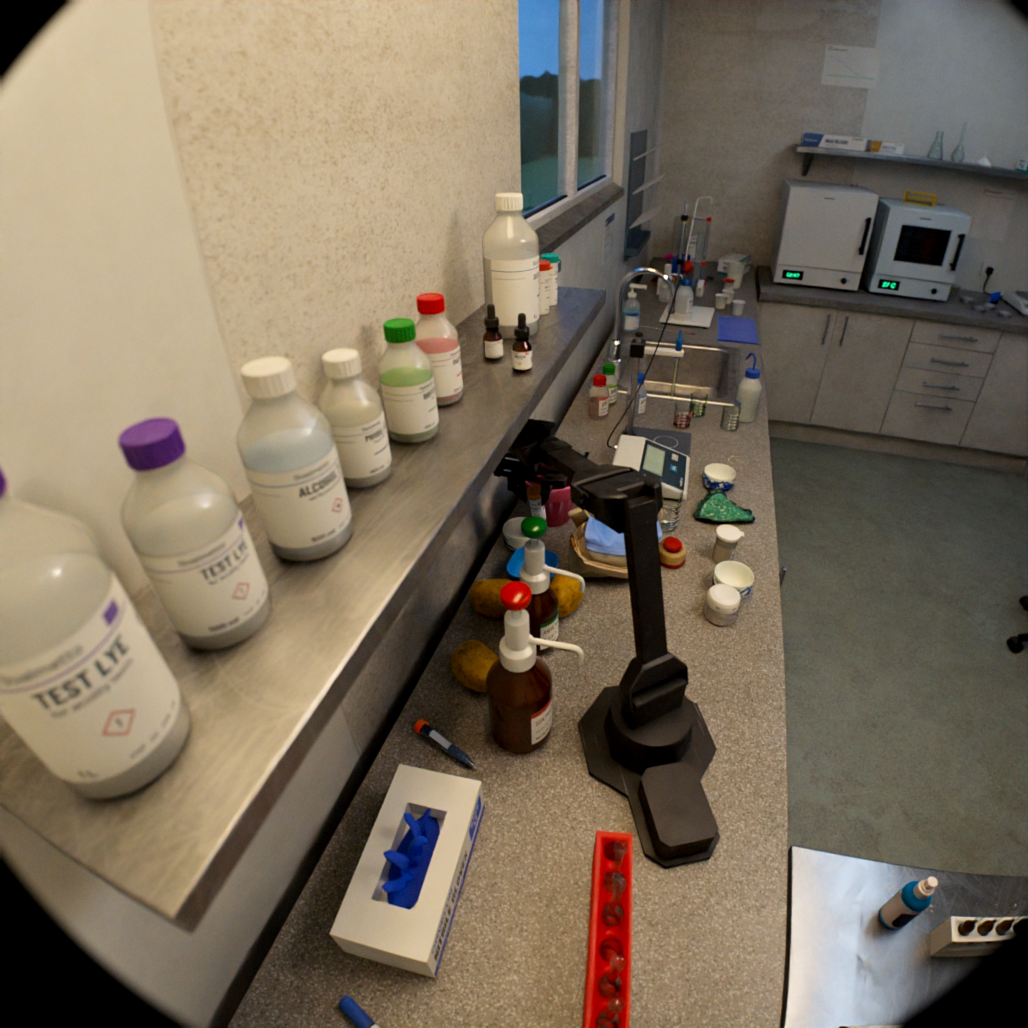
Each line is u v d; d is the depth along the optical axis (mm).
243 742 361
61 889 400
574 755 881
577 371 2151
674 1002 599
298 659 420
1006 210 2940
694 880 721
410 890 671
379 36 669
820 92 2941
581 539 1166
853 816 1608
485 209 1086
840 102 2937
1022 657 2063
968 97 2715
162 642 429
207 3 427
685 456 1556
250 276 552
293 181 584
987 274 3127
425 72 790
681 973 626
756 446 1664
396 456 661
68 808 311
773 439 3495
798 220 2904
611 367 1810
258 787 336
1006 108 2674
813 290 3047
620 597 1165
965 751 1755
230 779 339
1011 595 2348
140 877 283
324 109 605
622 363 2178
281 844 733
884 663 2084
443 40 819
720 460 1600
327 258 663
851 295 2987
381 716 989
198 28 427
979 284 3195
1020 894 864
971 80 2665
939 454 3262
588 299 1168
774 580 1202
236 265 532
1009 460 3146
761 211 3367
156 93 408
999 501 2935
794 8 2756
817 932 875
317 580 491
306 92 572
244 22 471
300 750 375
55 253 362
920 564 2538
